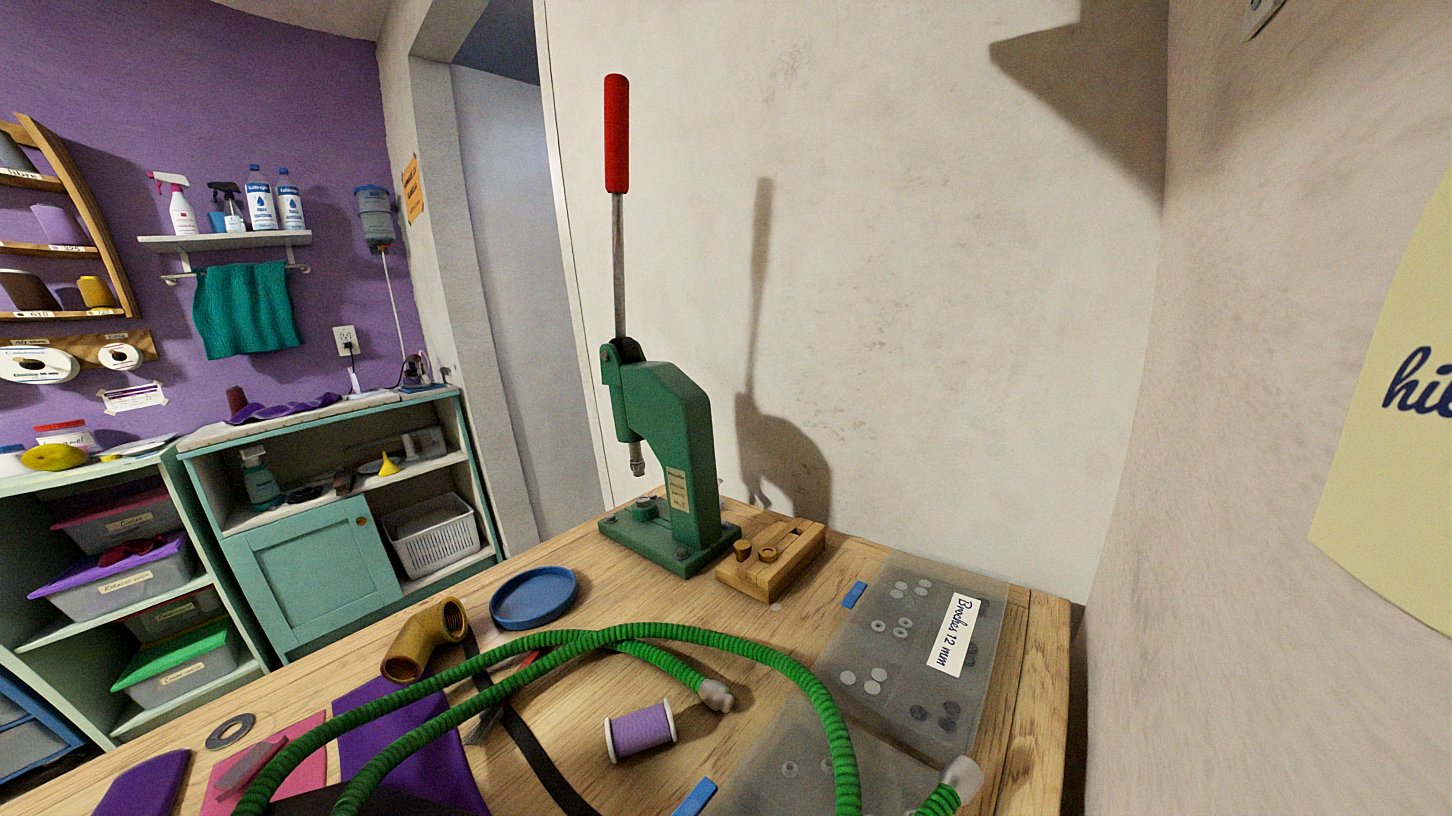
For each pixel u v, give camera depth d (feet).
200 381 3.785
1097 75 0.836
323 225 4.516
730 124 1.566
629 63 1.808
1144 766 0.486
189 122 3.292
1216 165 0.518
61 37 2.742
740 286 1.766
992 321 1.184
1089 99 0.866
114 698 2.888
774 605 1.240
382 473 4.545
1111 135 0.863
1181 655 0.476
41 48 2.698
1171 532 0.616
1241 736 0.302
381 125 4.766
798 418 1.760
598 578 1.430
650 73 1.746
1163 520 0.666
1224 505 0.443
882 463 1.558
